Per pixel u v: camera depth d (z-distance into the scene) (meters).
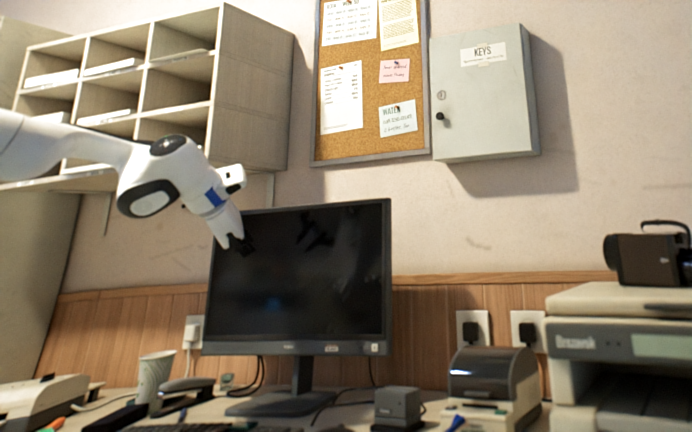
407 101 1.712
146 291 1.884
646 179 1.409
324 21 1.927
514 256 1.477
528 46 1.602
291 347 1.428
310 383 1.472
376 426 1.156
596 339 0.899
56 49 1.977
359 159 1.714
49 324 1.999
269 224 1.555
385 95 1.750
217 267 1.579
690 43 1.461
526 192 1.511
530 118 1.481
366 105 1.766
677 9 1.498
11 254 1.919
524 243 1.476
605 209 1.425
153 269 1.915
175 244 1.910
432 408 1.294
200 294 1.807
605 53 1.536
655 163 1.411
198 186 1.262
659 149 1.417
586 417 0.888
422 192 1.625
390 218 1.443
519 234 1.488
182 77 1.841
